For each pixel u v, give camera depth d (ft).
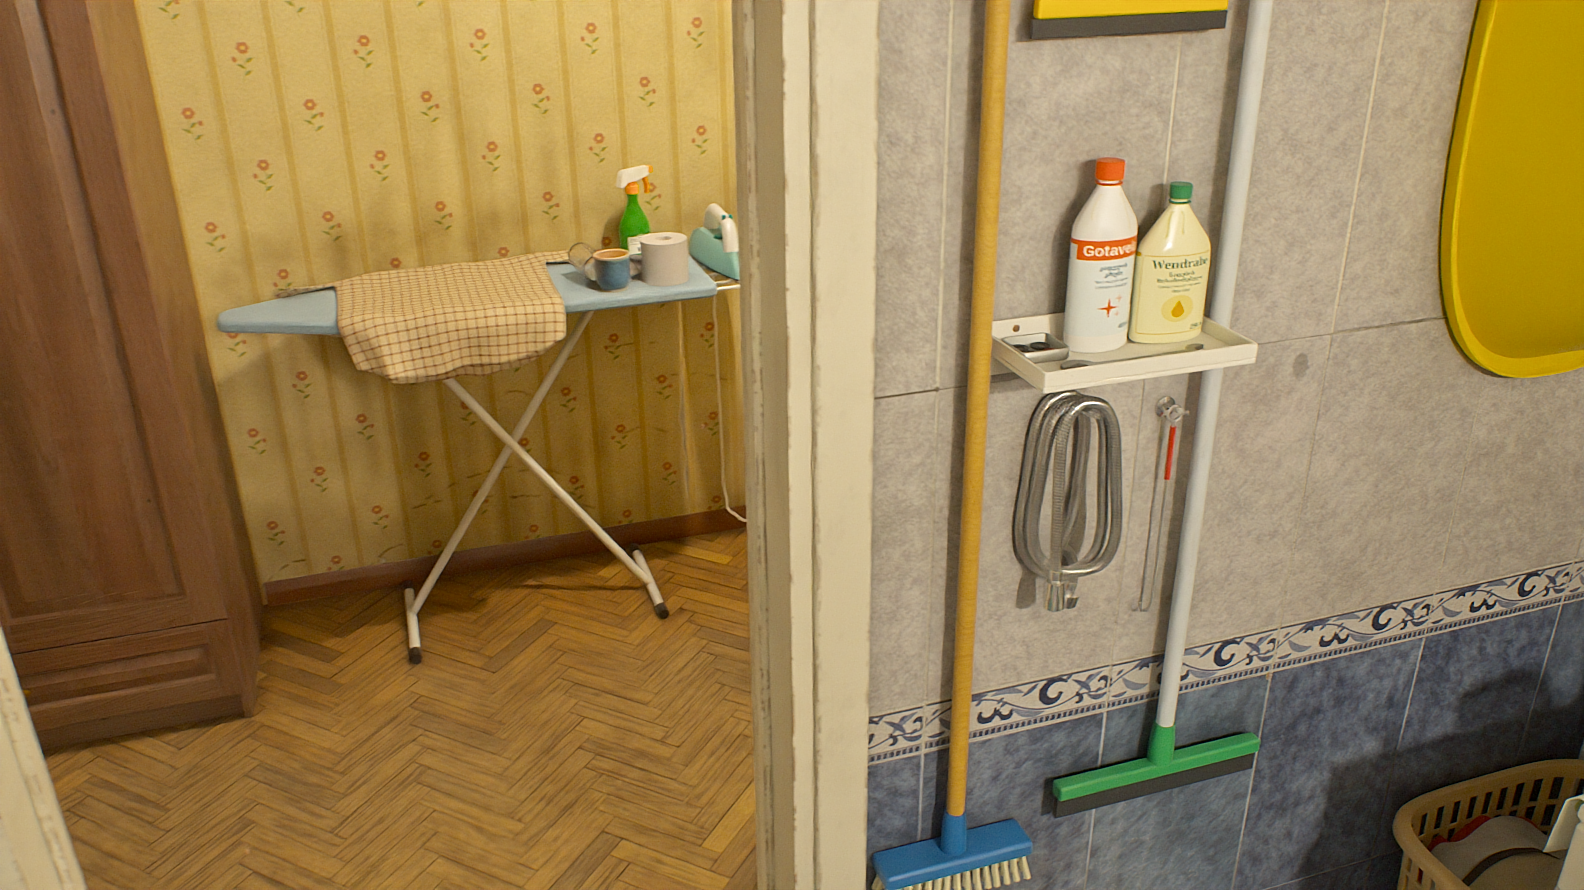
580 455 11.405
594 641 10.428
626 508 11.763
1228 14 4.144
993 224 4.037
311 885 7.929
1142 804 5.551
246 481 10.544
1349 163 4.532
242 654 9.482
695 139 10.589
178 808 8.605
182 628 9.022
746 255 4.297
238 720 9.506
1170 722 5.212
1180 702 5.369
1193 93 4.220
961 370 4.366
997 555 4.739
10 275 7.772
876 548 4.551
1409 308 4.896
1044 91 4.046
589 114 10.235
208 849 8.235
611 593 11.118
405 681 9.943
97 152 7.653
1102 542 4.648
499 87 9.934
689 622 10.673
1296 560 5.249
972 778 5.160
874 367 4.254
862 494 4.392
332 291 9.710
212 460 9.446
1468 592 5.680
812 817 4.968
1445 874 5.616
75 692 8.974
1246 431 4.881
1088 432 4.565
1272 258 4.592
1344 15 4.282
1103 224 4.107
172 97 9.239
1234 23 4.164
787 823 5.054
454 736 9.297
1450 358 5.070
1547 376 5.288
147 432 8.405
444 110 9.874
